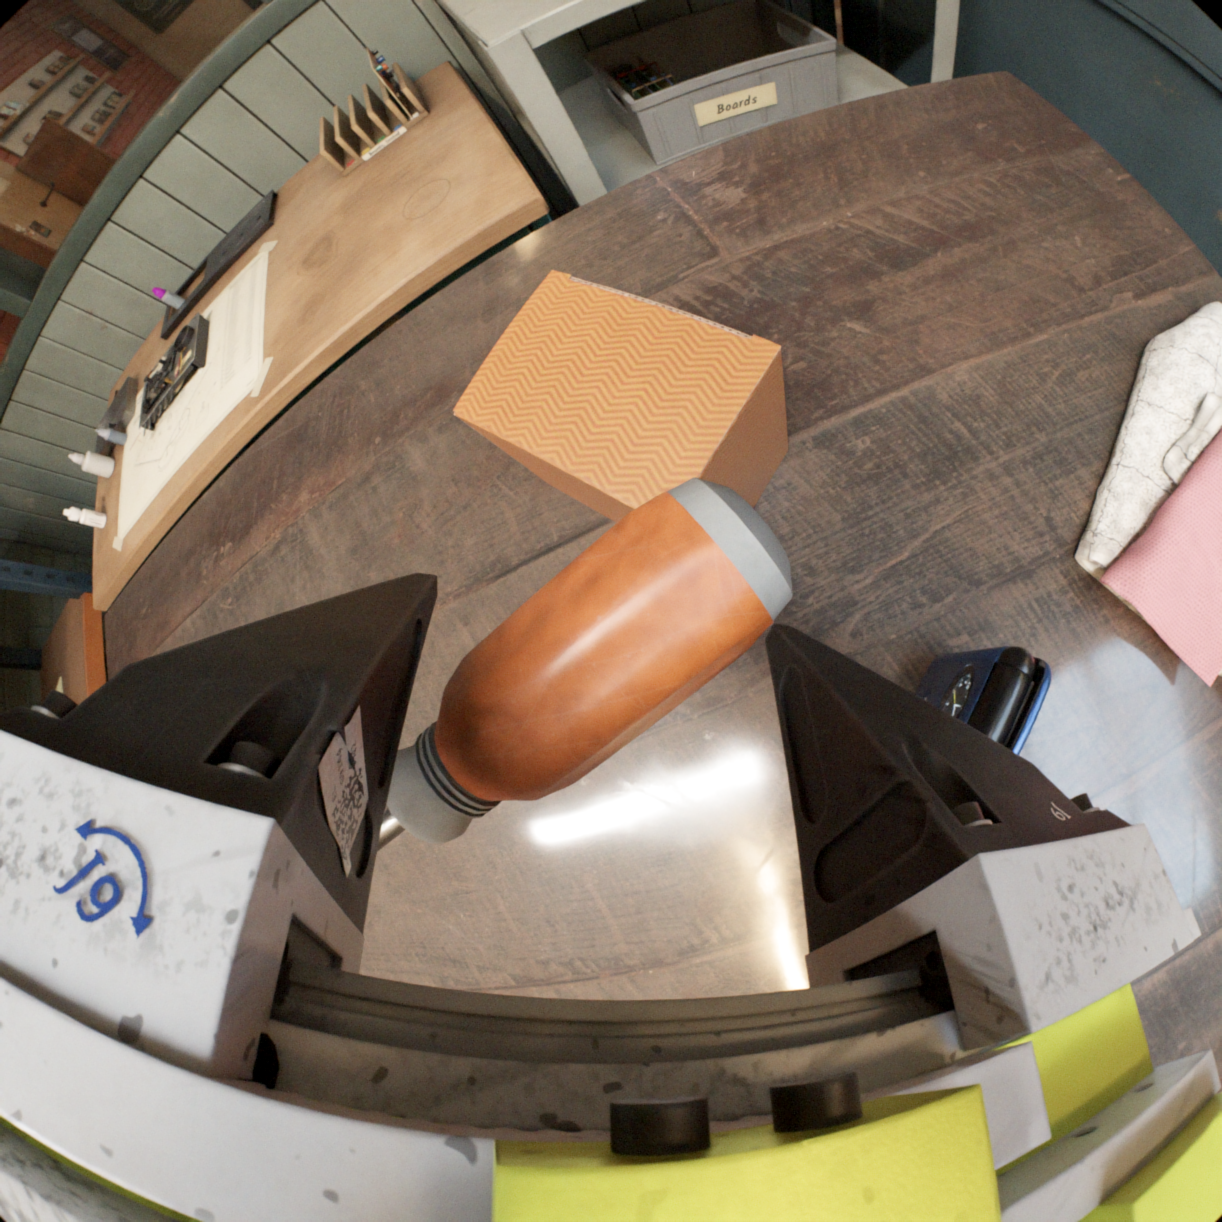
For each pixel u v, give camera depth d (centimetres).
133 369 69.3
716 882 26.7
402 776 9.3
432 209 43.2
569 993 28.7
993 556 23.5
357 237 47.0
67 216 106.5
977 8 29.3
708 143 50.3
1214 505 15.7
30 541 93.5
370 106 44.3
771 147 29.6
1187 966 15.7
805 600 26.8
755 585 7.7
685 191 31.5
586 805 29.6
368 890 6.4
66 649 77.9
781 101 44.6
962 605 23.9
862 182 27.2
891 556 25.4
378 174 48.3
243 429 50.3
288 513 41.0
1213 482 15.4
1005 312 23.7
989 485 23.8
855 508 26.3
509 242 46.0
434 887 32.5
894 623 25.1
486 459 34.2
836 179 27.8
